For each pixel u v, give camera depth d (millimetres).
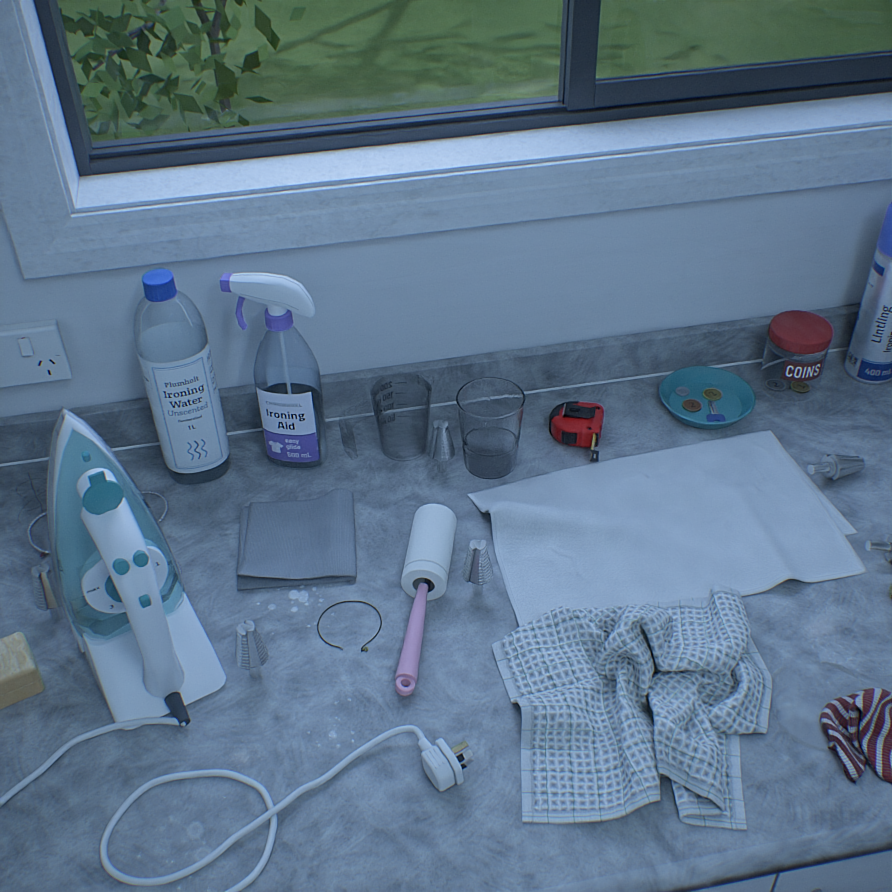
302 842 946
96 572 997
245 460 1332
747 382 1431
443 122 1274
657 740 973
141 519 1052
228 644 1114
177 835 953
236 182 1202
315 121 1286
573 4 1210
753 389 1419
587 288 1363
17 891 917
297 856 936
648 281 1374
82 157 1207
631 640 1019
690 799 961
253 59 2856
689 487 1263
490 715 1042
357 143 1260
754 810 961
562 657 1081
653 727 1008
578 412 1336
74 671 1092
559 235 1305
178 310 1269
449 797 977
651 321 1416
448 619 1134
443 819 960
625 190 1262
